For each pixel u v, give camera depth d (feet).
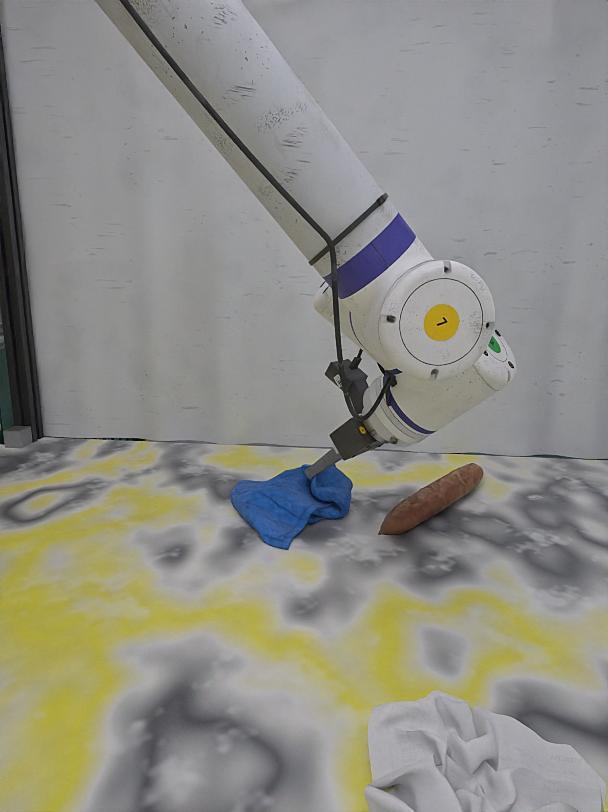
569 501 2.973
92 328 3.785
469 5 3.129
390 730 1.367
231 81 1.372
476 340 1.519
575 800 1.220
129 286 3.706
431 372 1.572
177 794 1.290
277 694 1.594
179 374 3.819
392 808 1.183
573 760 1.369
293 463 3.492
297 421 3.796
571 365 3.572
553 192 3.326
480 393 2.073
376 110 3.312
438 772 1.210
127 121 3.448
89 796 1.283
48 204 3.600
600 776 1.354
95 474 3.260
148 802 1.270
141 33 1.373
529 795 1.266
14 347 3.709
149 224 3.573
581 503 2.950
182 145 3.462
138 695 1.584
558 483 3.225
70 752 1.397
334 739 1.445
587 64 3.175
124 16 1.367
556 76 3.178
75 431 3.945
